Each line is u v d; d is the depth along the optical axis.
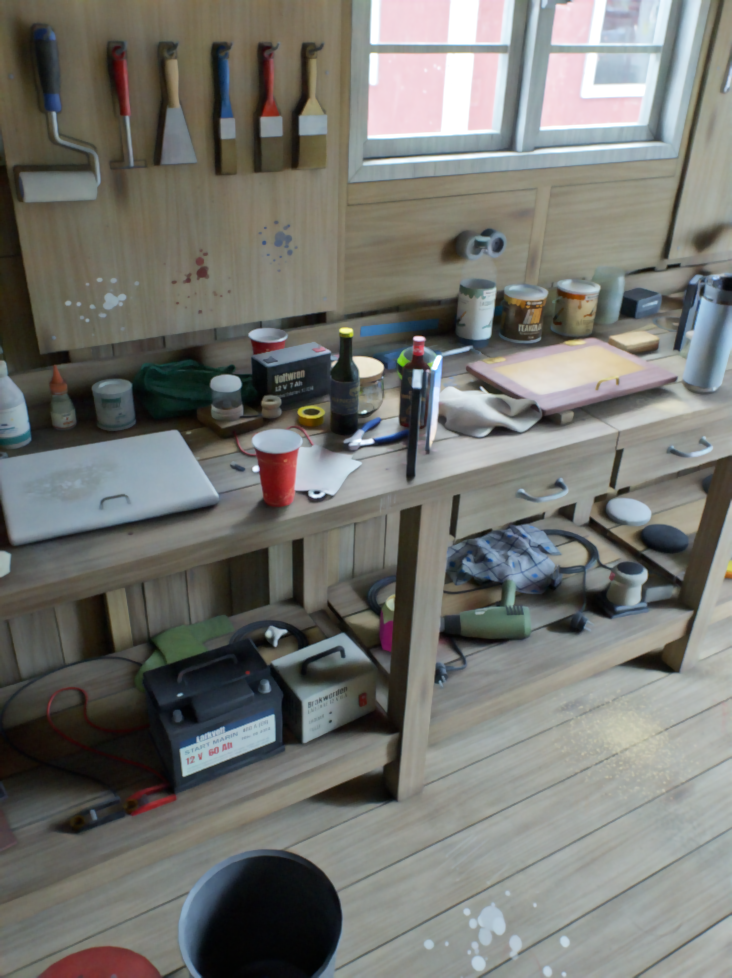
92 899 1.721
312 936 1.535
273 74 1.593
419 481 1.463
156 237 1.643
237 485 1.432
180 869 1.786
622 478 1.805
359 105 1.738
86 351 1.693
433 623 1.708
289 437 1.372
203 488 1.373
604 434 1.645
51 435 1.565
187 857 1.811
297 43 1.604
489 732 2.145
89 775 1.713
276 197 1.726
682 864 1.836
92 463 1.431
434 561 1.622
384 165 1.829
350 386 1.551
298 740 1.811
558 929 1.701
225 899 1.495
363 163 1.817
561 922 1.712
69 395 1.695
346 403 1.567
